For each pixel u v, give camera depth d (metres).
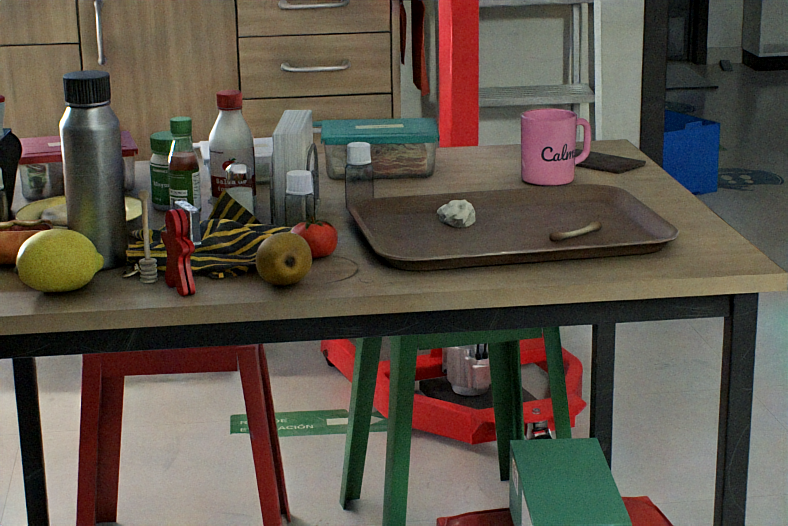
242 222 2.023
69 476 3.073
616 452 3.142
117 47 3.565
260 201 2.177
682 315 1.873
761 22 6.837
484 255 1.855
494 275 1.848
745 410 1.914
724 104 6.283
